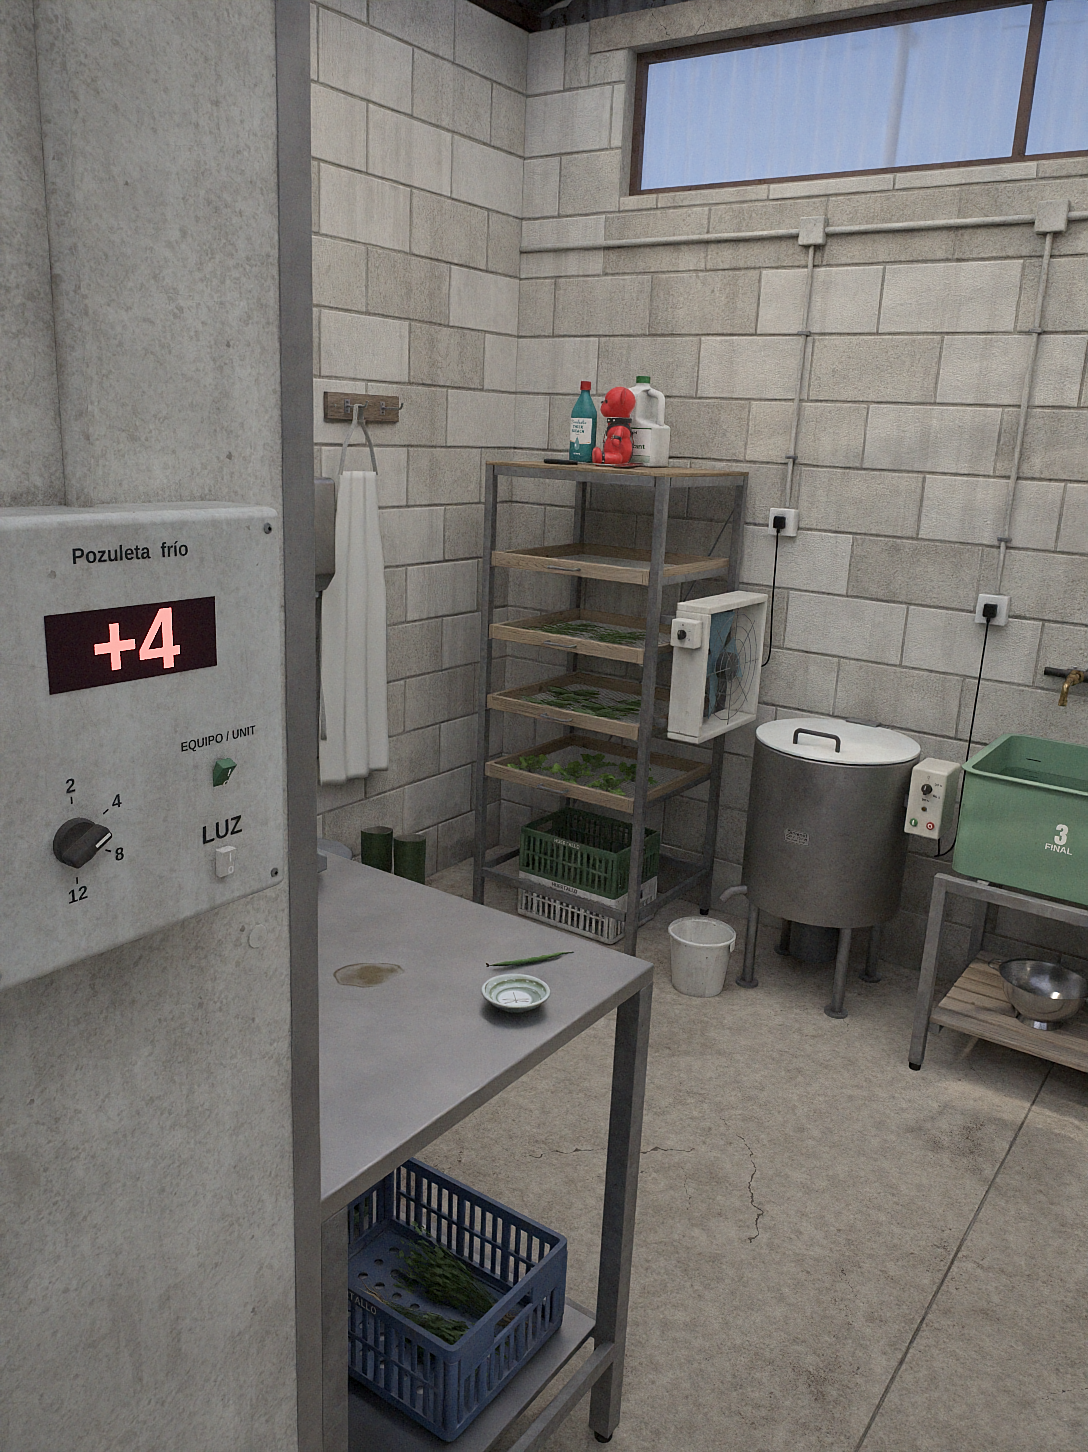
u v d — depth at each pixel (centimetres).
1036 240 312.5
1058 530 323.7
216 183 82.1
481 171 383.0
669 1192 258.9
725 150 370.0
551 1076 303.0
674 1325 220.4
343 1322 124.1
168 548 75.6
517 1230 190.2
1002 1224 253.4
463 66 366.9
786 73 353.1
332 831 383.4
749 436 371.7
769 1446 195.0
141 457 81.2
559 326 405.2
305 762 100.2
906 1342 218.9
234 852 84.5
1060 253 309.8
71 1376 91.7
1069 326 311.9
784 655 379.1
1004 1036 301.0
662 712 382.2
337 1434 127.1
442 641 413.2
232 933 97.1
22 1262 85.7
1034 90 315.0
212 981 96.2
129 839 77.5
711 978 347.0
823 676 372.6
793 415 359.7
